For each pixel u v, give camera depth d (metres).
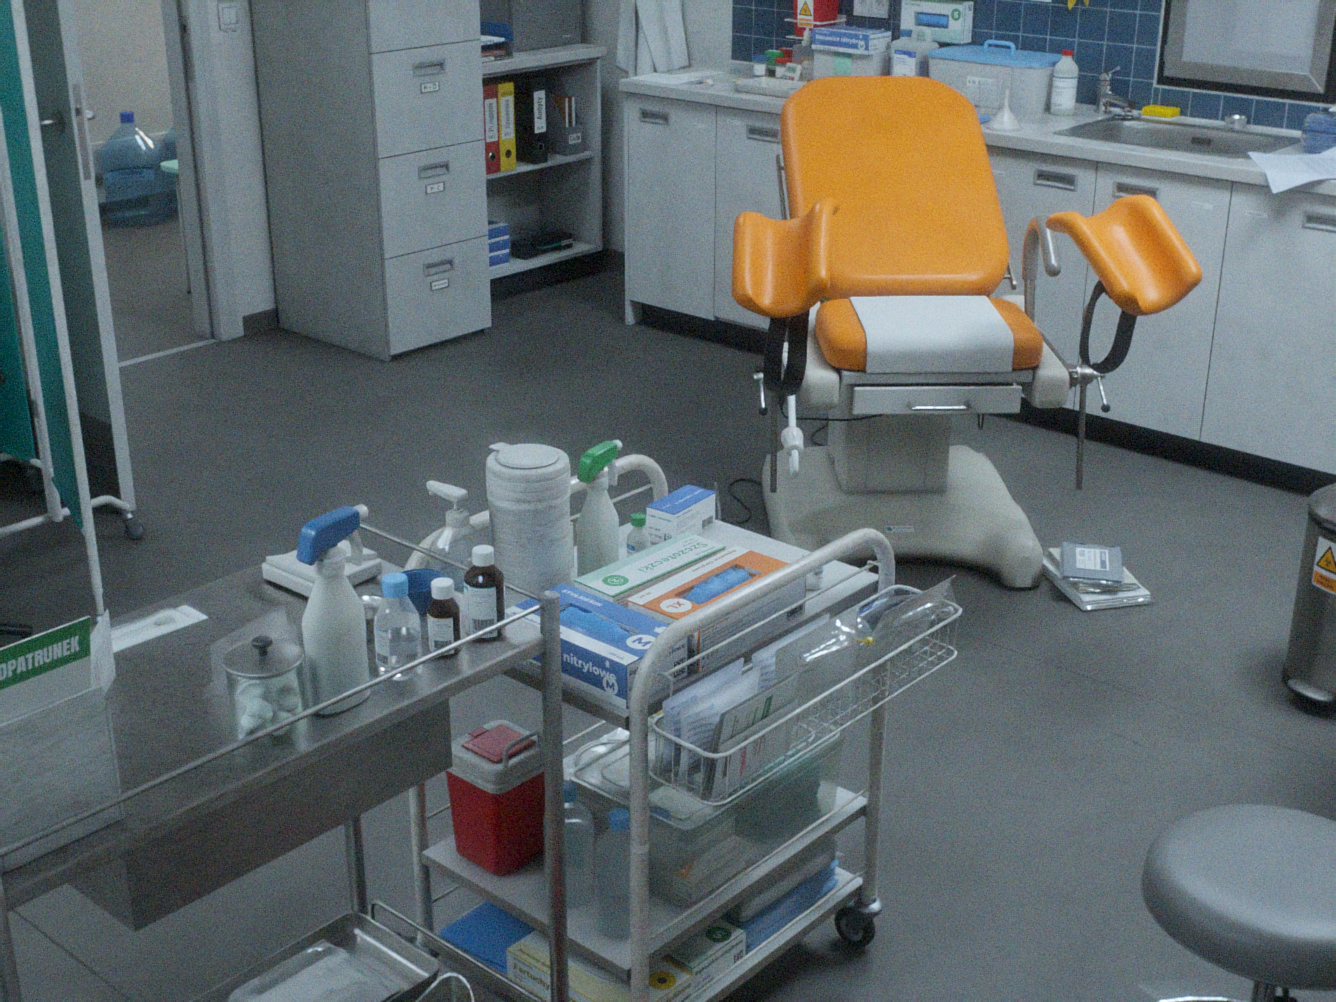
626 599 2.436
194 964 2.829
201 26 5.662
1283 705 3.645
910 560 4.293
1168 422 4.910
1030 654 3.859
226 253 5.962
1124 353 3.685
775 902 2.706
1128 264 3.547
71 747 1.626
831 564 2.669
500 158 6.356
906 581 4.215
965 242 4.219
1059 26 5.405
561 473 2.407
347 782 1.909
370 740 1.919
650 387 5.590
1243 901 1.992
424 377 5.680
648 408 5.399
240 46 5.807
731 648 2.383
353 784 1.916
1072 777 3.375
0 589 4.159
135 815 1.700
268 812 1.831
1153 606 4.089
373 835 3.181
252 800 1.810
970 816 3.245
